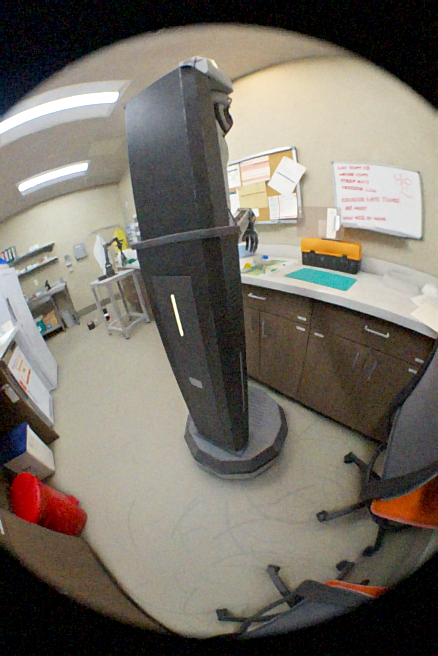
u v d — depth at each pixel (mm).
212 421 658
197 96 154
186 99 155
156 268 396
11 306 1004
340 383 829
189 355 497
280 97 560
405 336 499
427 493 166
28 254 1992
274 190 1121
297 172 909
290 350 1001
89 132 869
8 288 960
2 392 619
